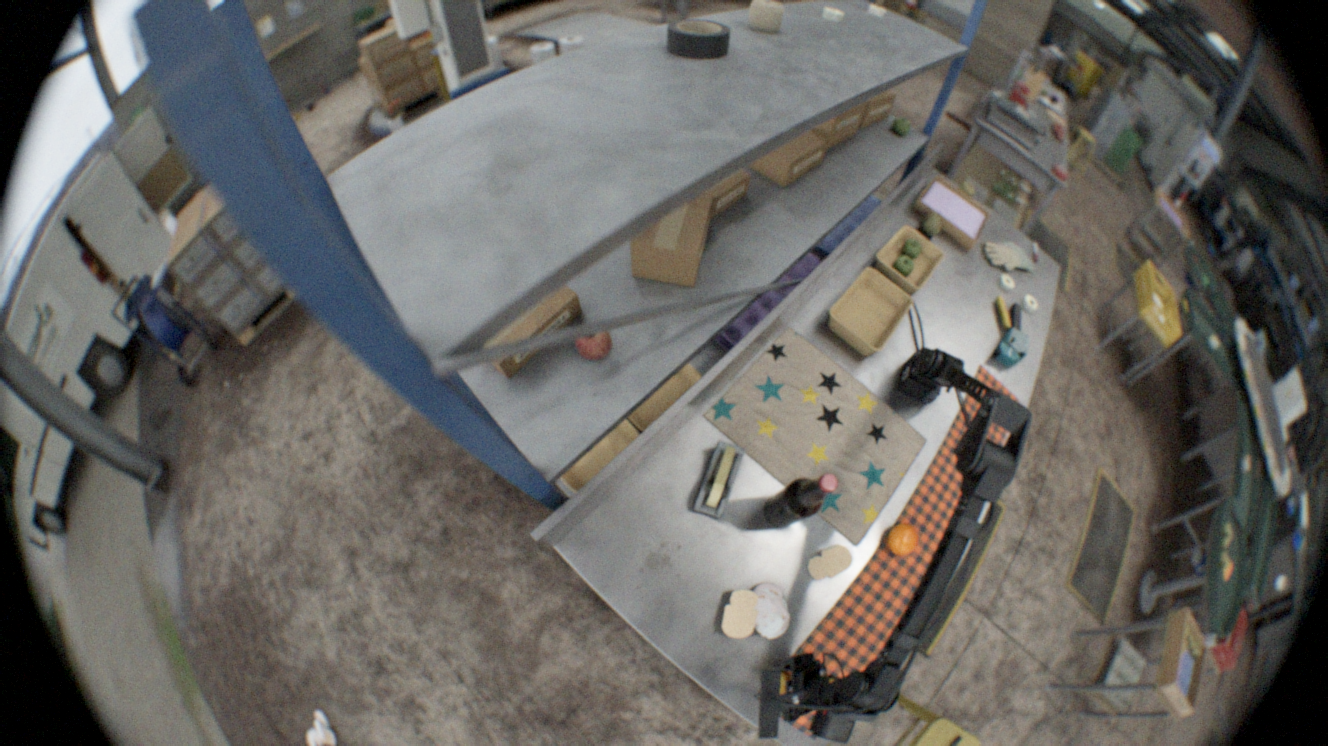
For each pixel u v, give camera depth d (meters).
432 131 0.514
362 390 1.892
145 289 1.187
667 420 0.806
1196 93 5.265
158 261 1.682
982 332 1.099
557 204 0.422
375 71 2.599
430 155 0.479
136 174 1.552
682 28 0.643
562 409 0.777
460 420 0.407
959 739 0.678
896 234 1.190
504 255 0.385
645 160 0.464
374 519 1.574
